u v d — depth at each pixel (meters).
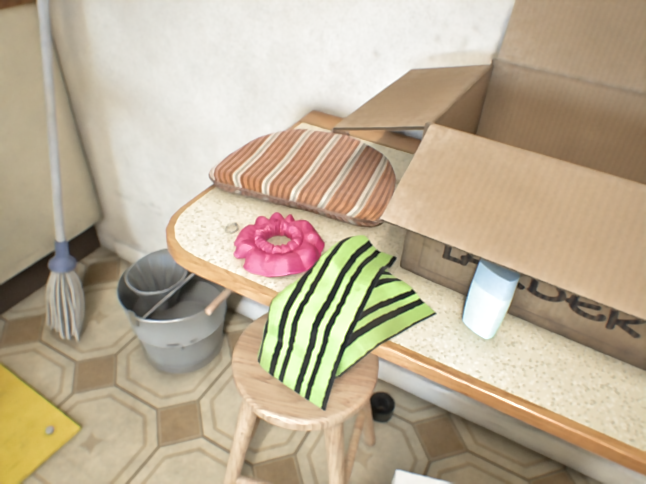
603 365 0.557
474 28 0.807
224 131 1.198
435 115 0.565
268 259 0.644
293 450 1.234
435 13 0.823
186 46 1.113
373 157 0.832
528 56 0.679
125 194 1.546
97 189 1.607
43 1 1.078
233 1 0.994
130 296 1.379
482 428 1.308
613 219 0.445
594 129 0.681
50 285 1.388
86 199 1.590
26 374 1.365
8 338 1.457
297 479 1.179
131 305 1.383
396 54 0.892
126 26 1.167
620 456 0.482
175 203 1.447
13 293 1.537
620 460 0.484
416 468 1.214
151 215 1.539
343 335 0.579
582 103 0.672
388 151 0.915
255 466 1.198
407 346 0.564
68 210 1.542
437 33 0.839
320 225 0.732
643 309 0.409
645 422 0.503
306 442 1.253
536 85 0.690
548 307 0.574
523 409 0.511
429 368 0.546
